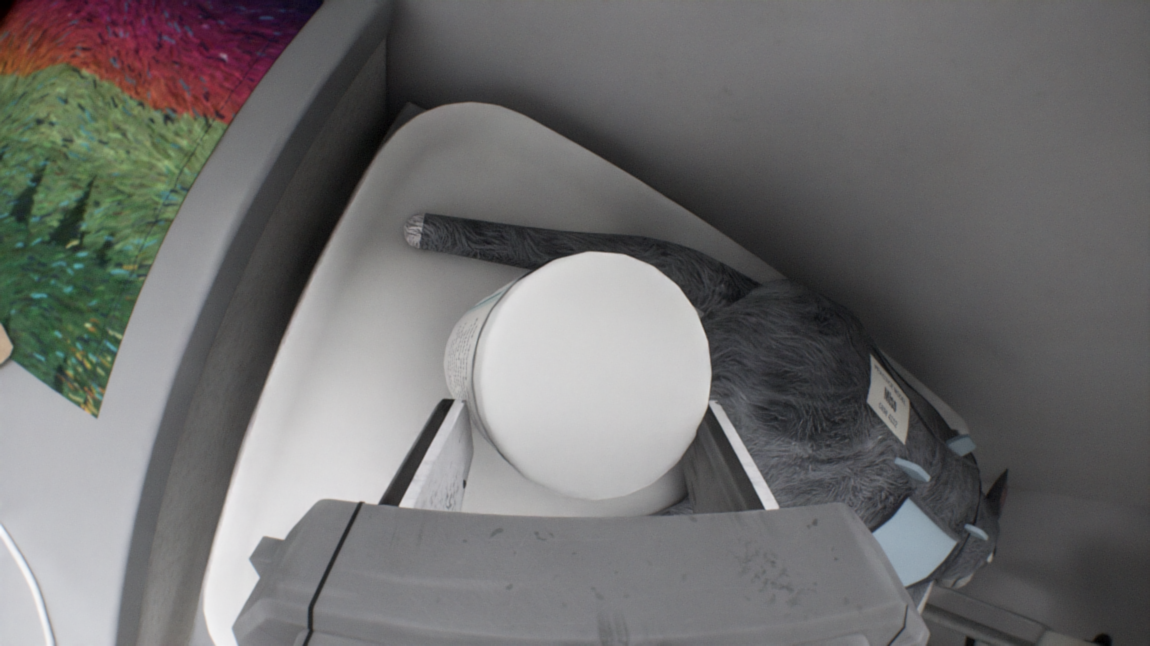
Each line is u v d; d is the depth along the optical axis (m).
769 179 0.236
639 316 0.115
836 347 0.198
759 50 0.158
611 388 0.112
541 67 0.222
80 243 0.135
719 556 0.061
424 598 0.055
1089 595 0.408
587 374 0.110
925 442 0.220
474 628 0.051
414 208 0.236
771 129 0.199
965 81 0.118
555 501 0.255
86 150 0.134
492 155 0.248
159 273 0.150
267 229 0.202
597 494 0.110
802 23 0.136
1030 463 0.471
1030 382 0.283
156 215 0.148
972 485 0.238
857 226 0.236
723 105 0.198
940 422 0.248
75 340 0.133
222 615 0.173
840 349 0.198
